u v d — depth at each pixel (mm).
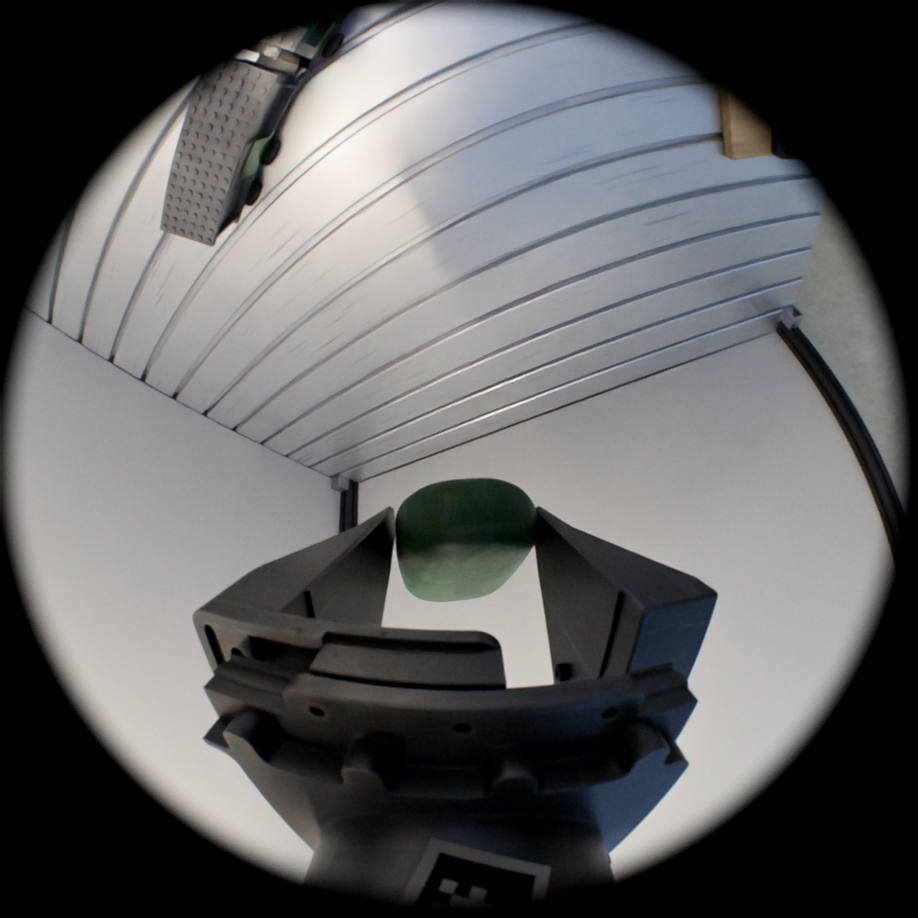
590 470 457
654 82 111
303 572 64
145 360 291
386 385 428
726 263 261
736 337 375
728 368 390
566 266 287
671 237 244
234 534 411
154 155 113
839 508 228
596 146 171
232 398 396
